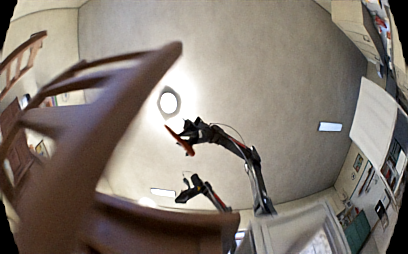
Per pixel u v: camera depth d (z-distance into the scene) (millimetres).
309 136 2334
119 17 1605
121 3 1516
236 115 2210
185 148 551
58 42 1104
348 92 1854
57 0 643
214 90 2067
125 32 1712
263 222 254
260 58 1851
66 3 921
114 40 1744
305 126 2248
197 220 282
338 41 1487
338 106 2022
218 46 1821
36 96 118
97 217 282
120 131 80
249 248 240
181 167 2642
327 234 196
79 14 1432
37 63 691
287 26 1611
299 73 1876
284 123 2238
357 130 1223
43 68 861
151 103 2162
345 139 2363
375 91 672
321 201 260
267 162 2573
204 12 1641
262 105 2129
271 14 1576
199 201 3030
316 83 1903
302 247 290
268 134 2330
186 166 2628
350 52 1480
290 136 2339
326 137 2340
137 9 1587
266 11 1568
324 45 1603
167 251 261
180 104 2162
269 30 1676
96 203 50
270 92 2040
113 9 1536
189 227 288
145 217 284
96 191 52
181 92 2089
